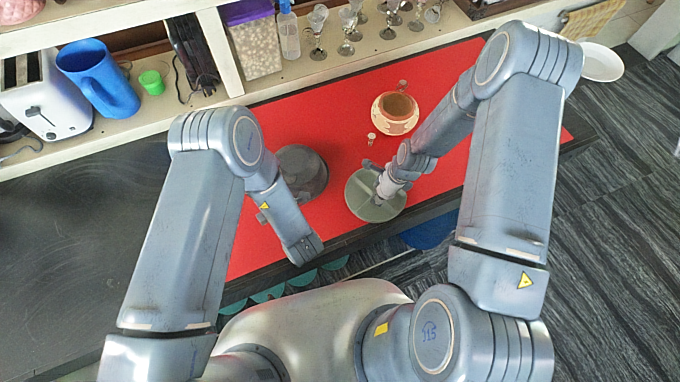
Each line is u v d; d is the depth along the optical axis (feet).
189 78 3.408
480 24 4.181
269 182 1.651
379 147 3.466
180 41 3.061
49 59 2.967
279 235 1.964
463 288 1.127
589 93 7.477
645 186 6.417
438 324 1.117
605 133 6.978
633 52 8.101
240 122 1.357
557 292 5.488
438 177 3.314
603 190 6.363
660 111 7.271
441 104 1.844
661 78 7.720
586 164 6.624
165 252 1.133
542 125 1.183
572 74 1.220
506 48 1.236
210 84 3.487
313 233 2.172
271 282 3.018
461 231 1.221
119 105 3.223
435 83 3.883
